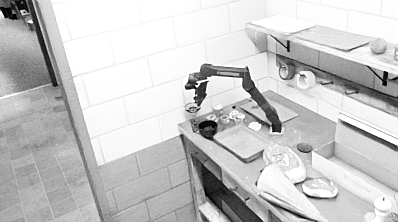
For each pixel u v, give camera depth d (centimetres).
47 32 199.5
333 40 198.6
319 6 223.4
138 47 228.7
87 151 234.2
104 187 250.3
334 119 242.2
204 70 217.4
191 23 241.1
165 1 227.3
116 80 228.9
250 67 277.5
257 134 231.6
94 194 253.4
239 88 279.1
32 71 658.2
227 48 261.5
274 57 275.5
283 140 229.3
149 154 259.2
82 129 227.7
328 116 246.1
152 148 258.8
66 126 467.8
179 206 289.3
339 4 210.4
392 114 203.1
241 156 211.5
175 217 291.2
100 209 253.6
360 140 191.1
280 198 174.4
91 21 209.7
